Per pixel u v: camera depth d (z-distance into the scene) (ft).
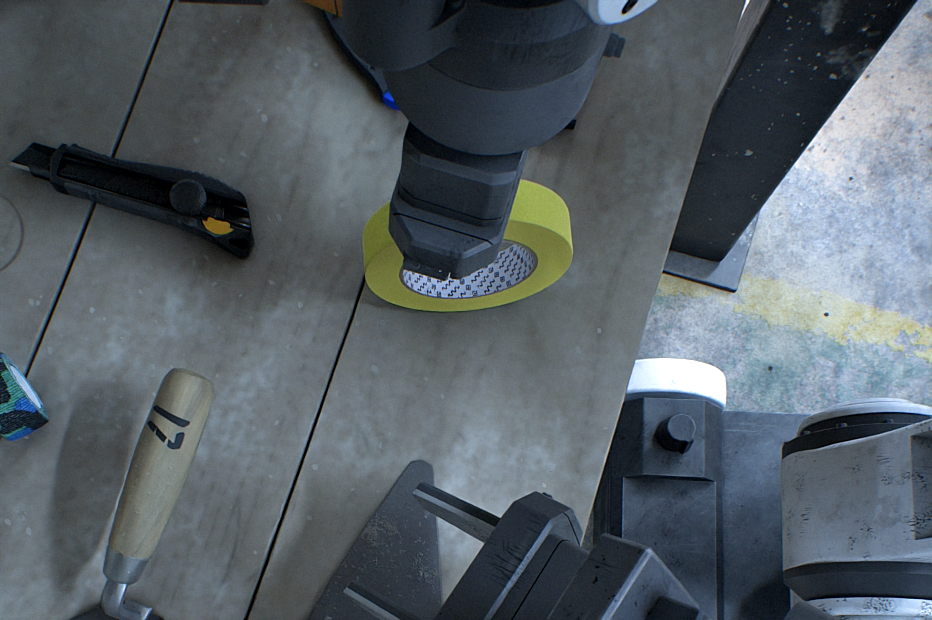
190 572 1.948
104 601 1.741
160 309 2.051
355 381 2.023
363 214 2.094
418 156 1.348
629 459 4.230
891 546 2.543
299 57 2.161
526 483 1.984
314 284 2.064
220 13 2.178
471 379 2.025
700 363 4.341
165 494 1.708
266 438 2.001
